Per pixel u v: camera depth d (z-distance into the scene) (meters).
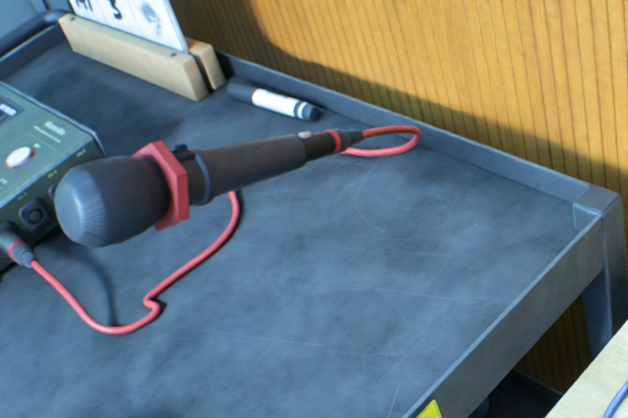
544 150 0.817
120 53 0.932
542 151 0.820
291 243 0.705
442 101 0.863
